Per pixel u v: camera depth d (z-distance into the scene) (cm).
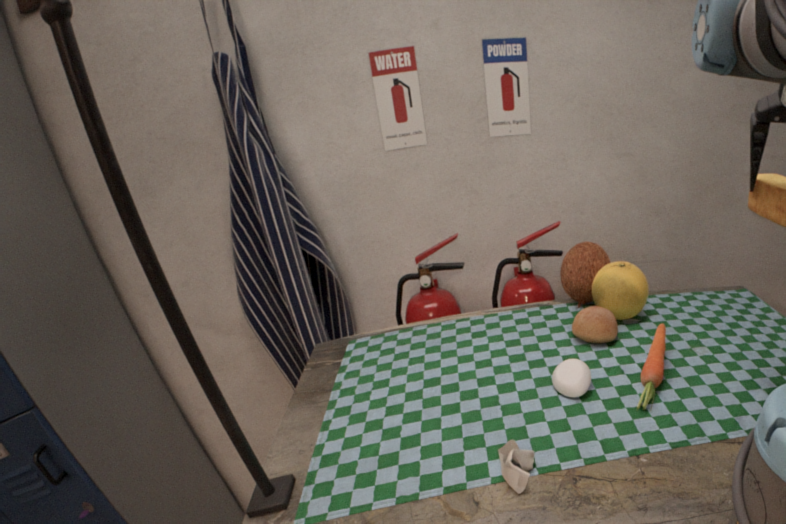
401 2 64.0
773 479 22.6
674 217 112.8
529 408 67.2
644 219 111.3
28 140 45.8
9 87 38.1
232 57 59.5
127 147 61.0
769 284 134.6
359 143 80.4
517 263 101.6
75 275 63.9
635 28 78.4
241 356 102.1
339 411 68.0
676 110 93.2
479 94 81.1
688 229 116.1
